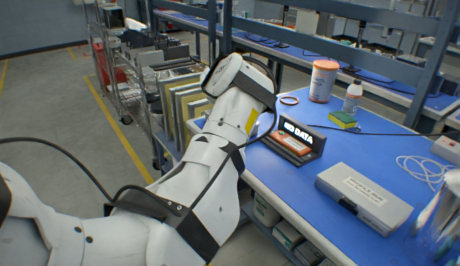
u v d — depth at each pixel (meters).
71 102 3.085
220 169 0.346
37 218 0.199
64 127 2.611
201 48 5.146
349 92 1.115
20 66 4.245
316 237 0.642
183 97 1.373
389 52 3.054
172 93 1.404
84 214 1.707
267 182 0.798
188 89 1.448
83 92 3.329
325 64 1.190
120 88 3.006
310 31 1.639
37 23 4.669
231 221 0.365
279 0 1.740
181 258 0.298
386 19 1.228
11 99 3.152
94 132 2.546
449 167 0.872
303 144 0.916
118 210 0.347
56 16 4.803
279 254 1.512
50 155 2.221
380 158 0.910
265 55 2.080
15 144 2.340
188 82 1.589
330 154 0.924
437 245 0.519
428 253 0.541
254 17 7.381
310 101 1.282
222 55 0.509
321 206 0.722
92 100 3.136
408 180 0.815
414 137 1.032
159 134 1.785
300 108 1.217
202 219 0.321
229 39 2.298
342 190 0.714
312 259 1.270
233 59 0.427
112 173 2.058
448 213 0.484
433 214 0.519
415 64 1.383
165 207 0.292
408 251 0.591
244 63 0.441
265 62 4.497
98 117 2.793
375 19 1.273
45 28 4.792
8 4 4.228
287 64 1.920
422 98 1.156
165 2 3.159
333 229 0.658
